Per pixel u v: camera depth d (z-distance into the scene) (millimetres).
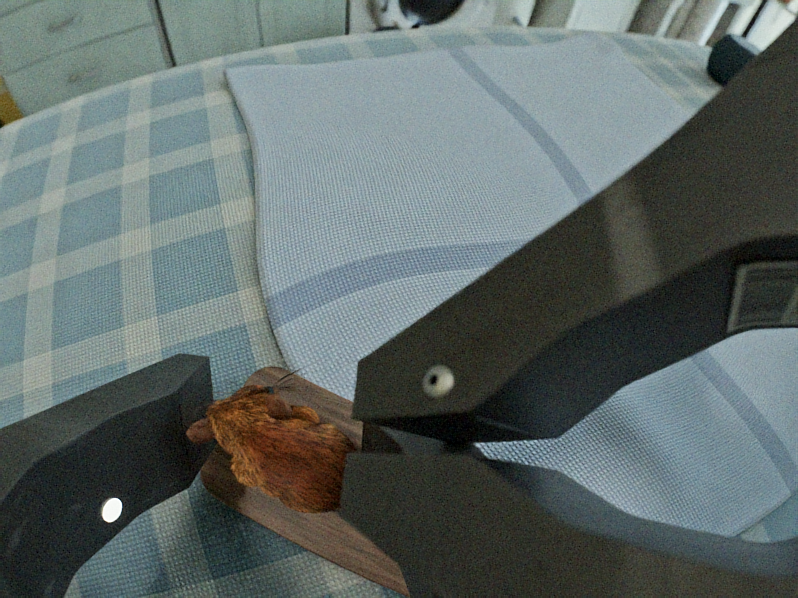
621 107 236
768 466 127
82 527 57
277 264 147
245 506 104
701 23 1135
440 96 213
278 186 168
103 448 63
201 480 110
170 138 179
